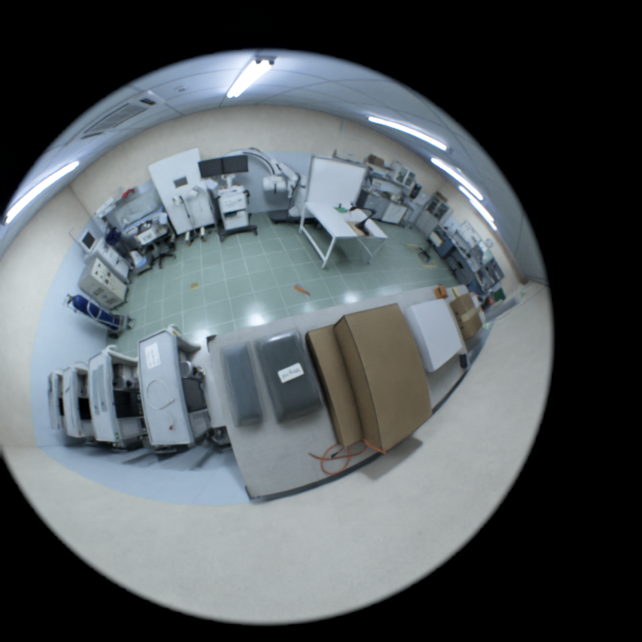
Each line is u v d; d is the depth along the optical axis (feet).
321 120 3.508
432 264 9.905
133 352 7.335
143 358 2.805
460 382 1.656
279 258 9.116
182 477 2.148
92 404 2.393
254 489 1.317
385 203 9.133
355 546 0.350
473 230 4.785
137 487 1.473
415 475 0.751
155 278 8.920
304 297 8.223
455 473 0.372
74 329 4.899
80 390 3.055
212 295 8.322
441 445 0.843
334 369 1.576
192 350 4.214
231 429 1.560
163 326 7.799
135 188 5.436
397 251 9.928
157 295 8.463
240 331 1.910
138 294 8.574
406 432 1.030
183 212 7.995
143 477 1.922
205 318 7.896
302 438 1.520
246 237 9.820
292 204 10.747
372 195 8.471
